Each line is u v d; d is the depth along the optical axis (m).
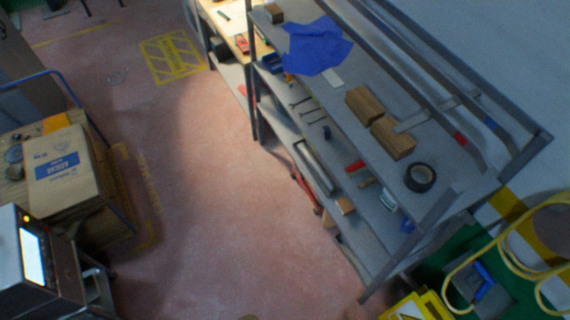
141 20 4.152
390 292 2.392
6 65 2.275
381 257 1.966
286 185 2.871
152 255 2.543
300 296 2.380
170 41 3.922
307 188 2.854
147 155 3.044
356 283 2.427
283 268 2.489
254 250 2.564
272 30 1.894
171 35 3.984
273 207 2.759
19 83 2.371
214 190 2.847
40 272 1.482
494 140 1.347
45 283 1.484
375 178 1.753
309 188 2.754
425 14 1.402
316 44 1.822
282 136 2.452
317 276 2.456
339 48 1.798
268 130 3.195
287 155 3.039
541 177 1.225
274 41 1.841
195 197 2.811
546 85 1.079
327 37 1.829
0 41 2.347
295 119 2.019
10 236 1.433
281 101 2.099
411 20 1.466
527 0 1.026
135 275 2.462
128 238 2.617
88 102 3.404
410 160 1.414
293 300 2.366
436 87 1.513
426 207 1.295
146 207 2.762
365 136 1.483
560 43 0.992
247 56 2.420
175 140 3.135
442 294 1.615
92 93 3.472
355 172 1.786
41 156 2.148
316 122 2.006
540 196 1.259
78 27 4.088
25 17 4.217
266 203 2.779
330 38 1.835
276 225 2.674
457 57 1.334
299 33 1.853
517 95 1.183
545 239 1.153
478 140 1.420
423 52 1.498
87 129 2.394
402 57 1.631
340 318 2.300
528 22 1.050
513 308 1.631
